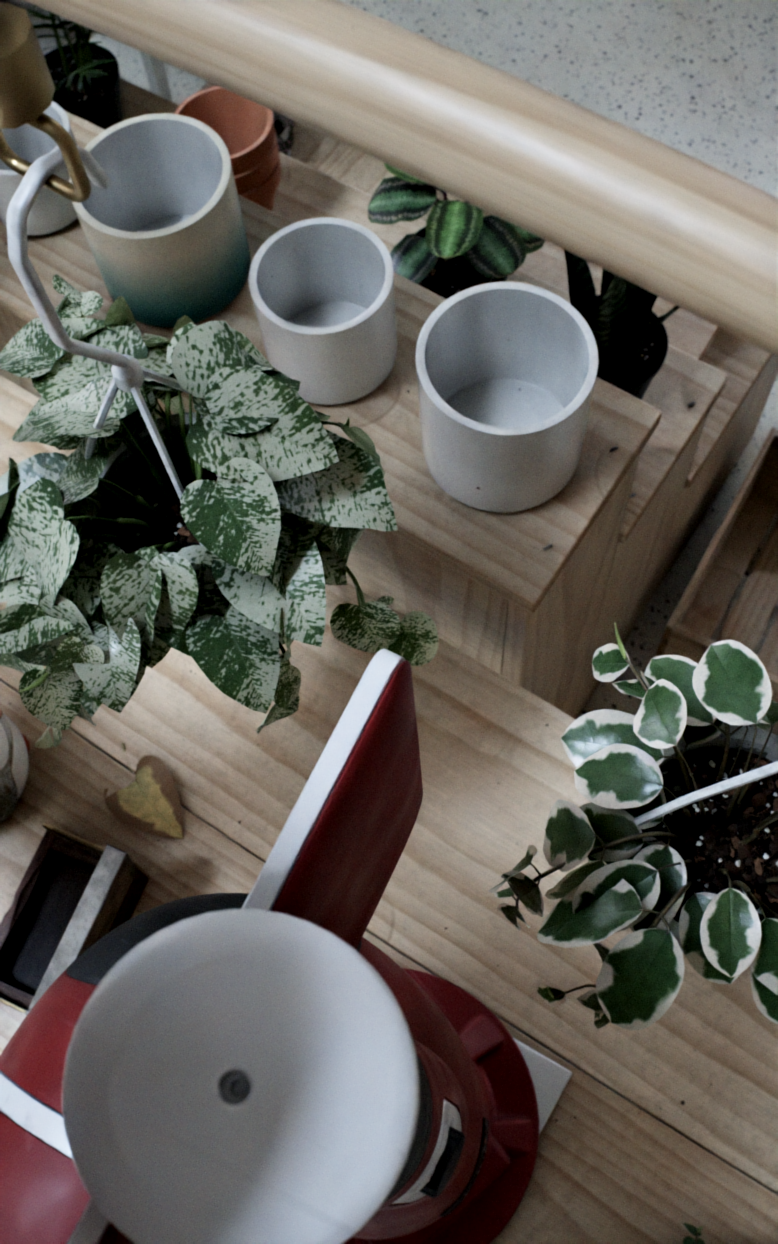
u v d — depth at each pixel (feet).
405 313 3.370
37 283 1.556
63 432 2.025
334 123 0.981
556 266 4.704
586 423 2.960
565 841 1.960
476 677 3.170
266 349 3.166
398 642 2.552
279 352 3.087
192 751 3.119
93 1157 0.880
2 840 3.045
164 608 2.050
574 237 0.928
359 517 2.109
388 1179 0.876
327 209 4.350
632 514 3.847
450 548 3.093
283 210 4.356
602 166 0.895
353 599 3.265
